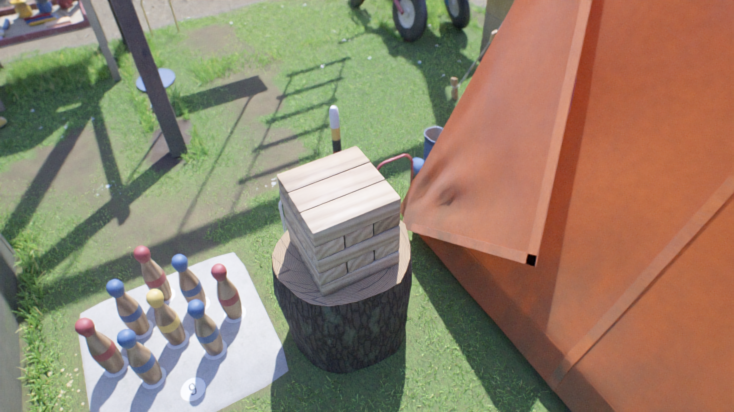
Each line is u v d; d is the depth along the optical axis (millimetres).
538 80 1279
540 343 1320
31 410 1327
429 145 1754
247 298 1581
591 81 1254
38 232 1815
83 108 2404
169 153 2136
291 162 2068
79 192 1976
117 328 1518
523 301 1355
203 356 1443
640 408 1120
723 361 1008
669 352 1083
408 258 1254
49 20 2448
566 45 1215
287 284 1209
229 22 3027
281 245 1298
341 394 1360
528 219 1226
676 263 1085
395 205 1093
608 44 1221
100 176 2042
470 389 1359
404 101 2362
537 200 1210
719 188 1030
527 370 1393
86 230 1828
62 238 1799
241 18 3060
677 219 1089
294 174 1153
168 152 2141
